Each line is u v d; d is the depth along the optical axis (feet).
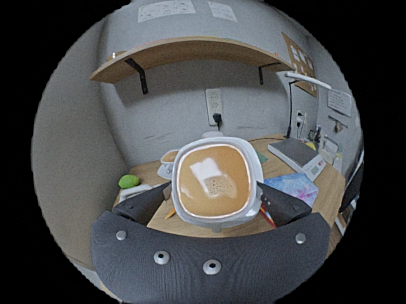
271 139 1.584
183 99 1.236
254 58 0.783
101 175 0.853
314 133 1.647
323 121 1.739
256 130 1.719
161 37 0.647
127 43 0.533
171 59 0.815
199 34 0.709
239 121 1.562
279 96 1.414
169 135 1.454
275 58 0.589
